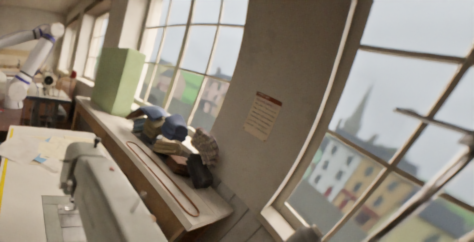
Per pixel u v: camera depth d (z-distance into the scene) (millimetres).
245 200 531
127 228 225
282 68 306
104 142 1284
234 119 613
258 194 467
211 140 620
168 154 882
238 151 594
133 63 1257
